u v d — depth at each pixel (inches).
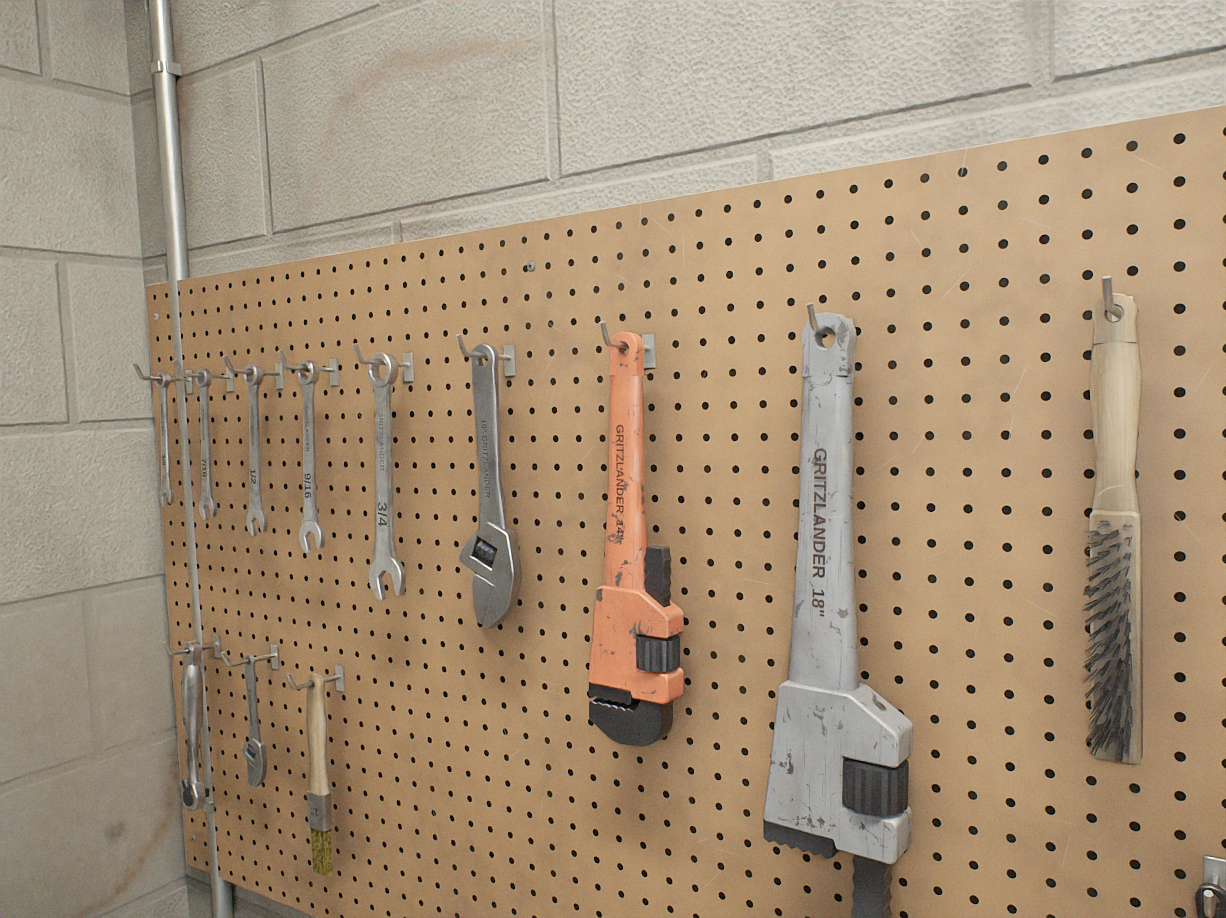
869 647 28.59
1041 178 25.03
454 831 38.82
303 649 43.22
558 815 35.74
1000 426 26.06
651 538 32.53
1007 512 26.14
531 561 35.51
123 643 48.62
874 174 27.41
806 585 27.37
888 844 26.17
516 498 35.67
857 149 28.50
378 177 39.53
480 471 34.49
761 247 29.50
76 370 46.68
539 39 34.54
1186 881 24.44
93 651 47.39
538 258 34.24
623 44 32.64
